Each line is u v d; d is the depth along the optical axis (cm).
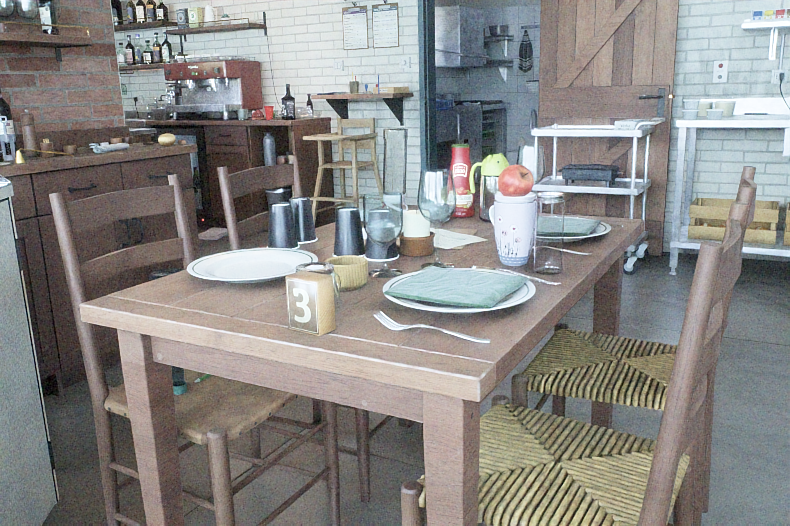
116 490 166.8
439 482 103.9
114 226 282.7
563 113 470.5
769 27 392.5
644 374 161.8
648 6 425.8
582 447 130.6
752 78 420.4
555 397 200.0
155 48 628.0
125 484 170.2
